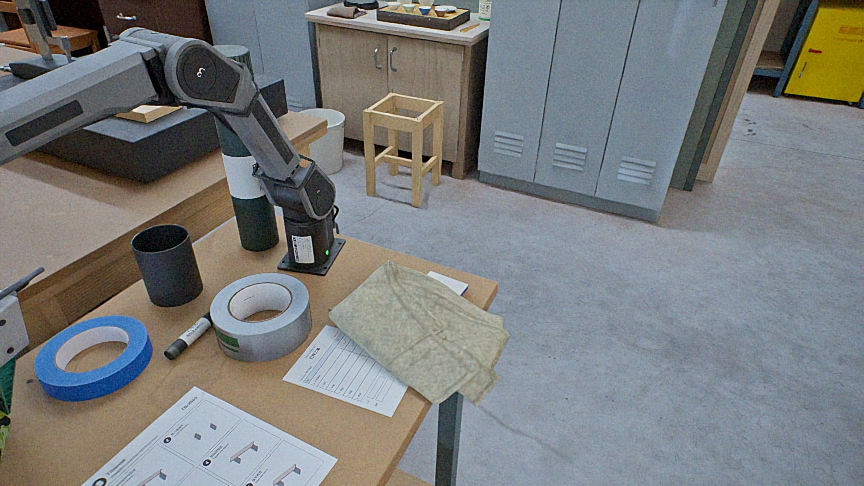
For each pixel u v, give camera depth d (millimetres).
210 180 1005
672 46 2071
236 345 677
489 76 2440
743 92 2555
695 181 2849
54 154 1036
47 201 926
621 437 1530
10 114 421
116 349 704
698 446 1515
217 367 682
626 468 1451
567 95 2333
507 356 1773
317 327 746
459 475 1419
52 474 561
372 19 2580
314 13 2647
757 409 1628
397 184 2737
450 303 744
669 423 1575
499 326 738
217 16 3006
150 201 936
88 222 876
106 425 609
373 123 2415
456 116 2603
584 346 1822
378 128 2835
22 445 588
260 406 635
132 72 494
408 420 623
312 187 756
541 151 2514
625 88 2218
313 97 3002
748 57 2478
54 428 605
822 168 3013
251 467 570
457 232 2382
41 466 568
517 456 1470
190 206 963
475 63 2507
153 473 563
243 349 678
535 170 2576
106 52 501
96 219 884
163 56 510
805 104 3870
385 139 2852
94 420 615
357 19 2570
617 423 1569
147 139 939
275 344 683
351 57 2690
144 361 676
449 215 2500
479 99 2692
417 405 641
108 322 707
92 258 815
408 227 2405
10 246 816
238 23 2968
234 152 791
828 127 3516
